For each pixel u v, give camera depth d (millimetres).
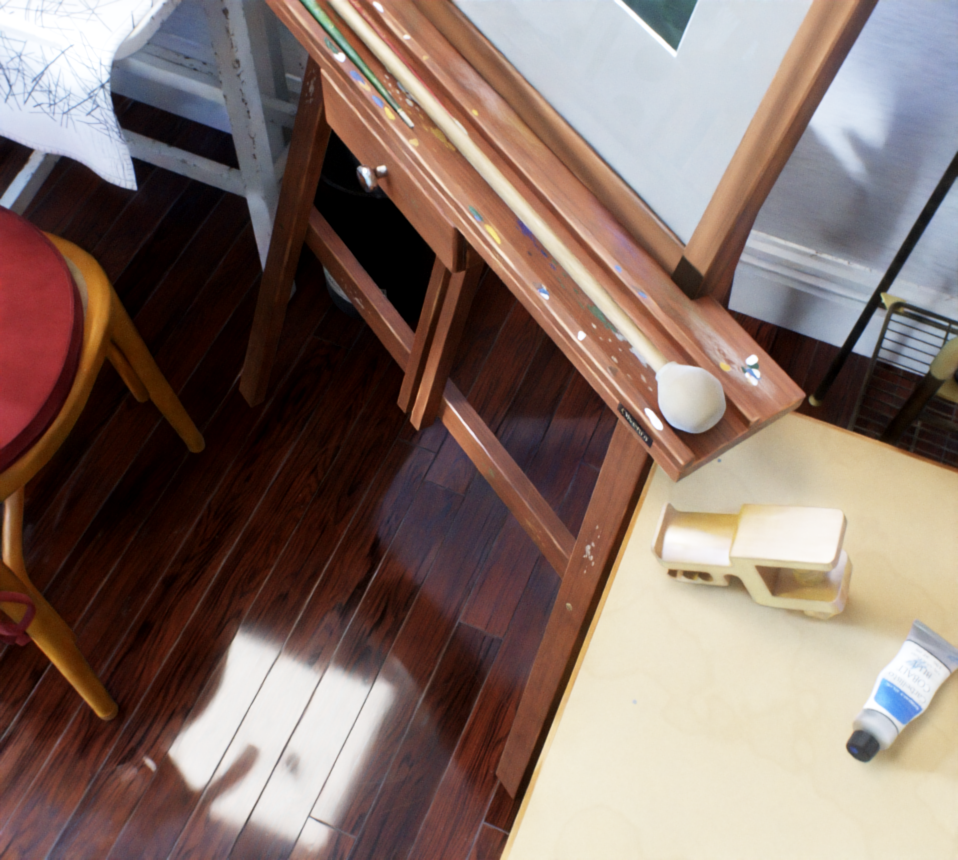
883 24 1277
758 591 707
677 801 668
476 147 795
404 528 1558
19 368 1083
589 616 1079
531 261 770
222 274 1772
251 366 1581
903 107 1356
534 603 1507
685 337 728
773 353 1720
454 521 1565
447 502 1580
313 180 1233
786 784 674
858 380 1699
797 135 650
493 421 1648
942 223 1477
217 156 1897
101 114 958
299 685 1444
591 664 709
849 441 795
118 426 1630
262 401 1651
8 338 1096
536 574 1528
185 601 1498
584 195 801
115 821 1356
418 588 1514
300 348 1705
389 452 1618
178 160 1579
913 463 787
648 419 695
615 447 925
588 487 1597
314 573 1522
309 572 1522
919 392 852
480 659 1466
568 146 798
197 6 1726
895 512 768
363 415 1648
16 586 1124
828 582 693
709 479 777
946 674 700
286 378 1678
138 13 941
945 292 1575
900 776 678
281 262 1357
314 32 861
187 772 1386
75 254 1209
